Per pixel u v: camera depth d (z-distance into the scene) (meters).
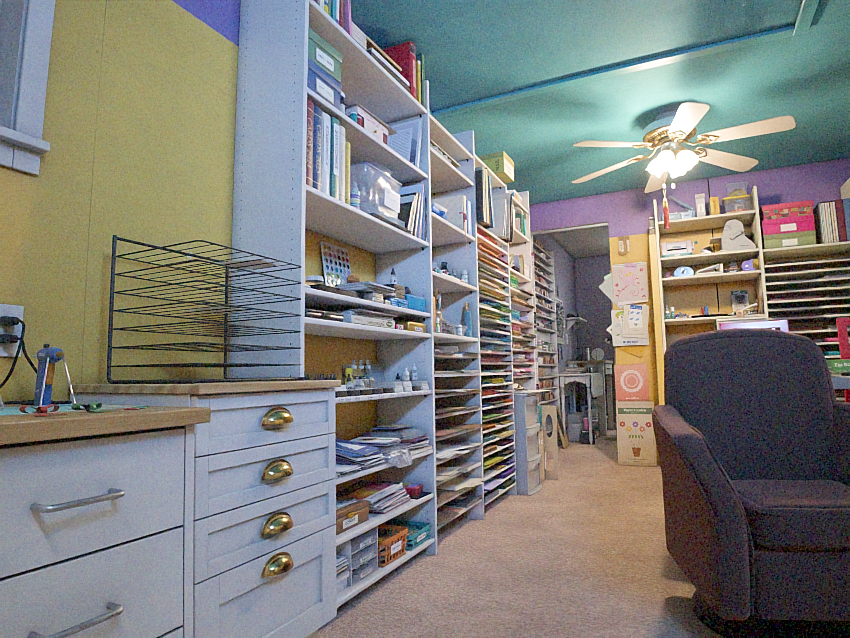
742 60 2.571
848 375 2.106
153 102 1.469
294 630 1.222
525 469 3.334
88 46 1.301
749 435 1.775
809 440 1.737
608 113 3.129
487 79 2.745
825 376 1.786
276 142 1.657
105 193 1.328
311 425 1.331
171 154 1.516
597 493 3.319
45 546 0.692
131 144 1.401
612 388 6.873
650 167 3.189
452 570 2.077
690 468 1.374
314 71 1.698
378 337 2.273
